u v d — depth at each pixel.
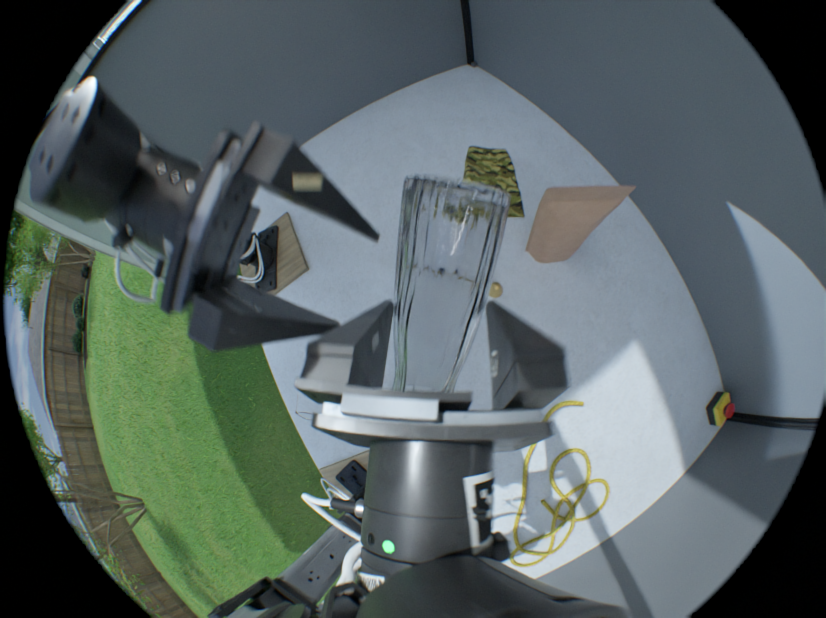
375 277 0.593
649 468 0.376
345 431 0.095
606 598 0.161
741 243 0.224
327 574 0.202
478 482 0.089
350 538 0.287
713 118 0.158
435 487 0.084
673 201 0.380
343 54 0.516
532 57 0.475
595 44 0.283
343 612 0.051
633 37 0.188
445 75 0.714
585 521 0.382
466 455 0.094
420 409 0.099
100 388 2.307
